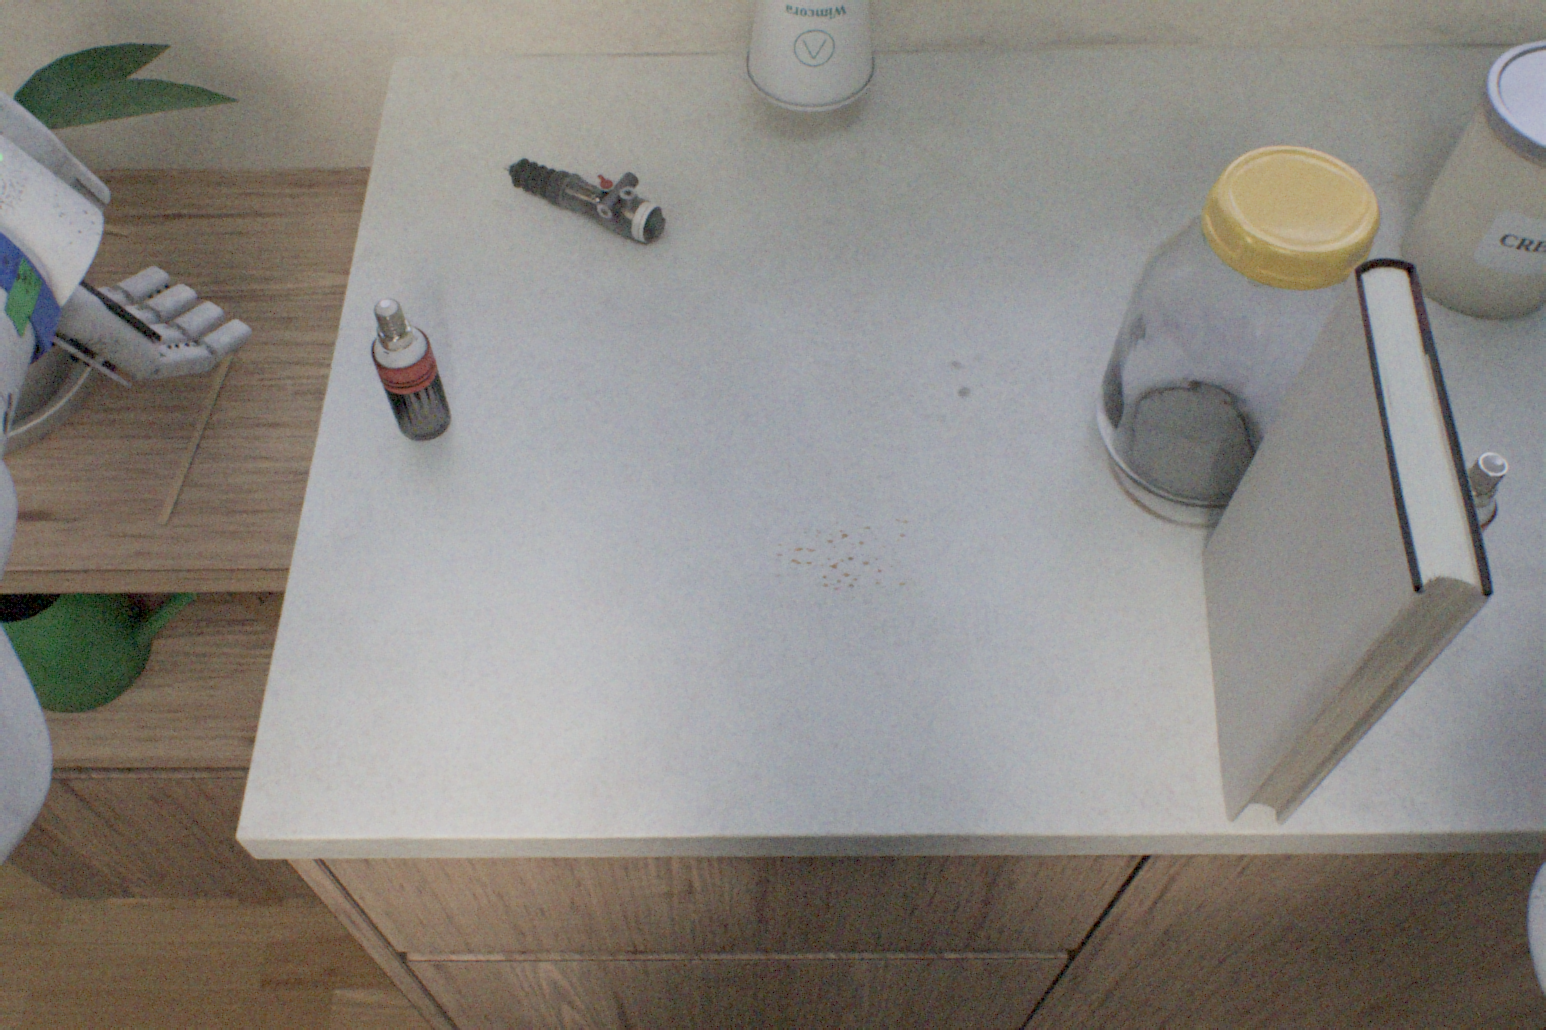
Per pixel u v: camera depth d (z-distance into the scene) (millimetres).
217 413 899
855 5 787
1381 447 492
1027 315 805
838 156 878
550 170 847
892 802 645
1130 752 657
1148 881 731
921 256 831
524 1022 1006
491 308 813
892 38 926
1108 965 874
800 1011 978
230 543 845
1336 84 909
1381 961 866
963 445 755
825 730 665
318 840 641
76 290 643
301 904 1529
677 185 866
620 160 879
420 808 646
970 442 756
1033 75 918
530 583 711
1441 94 902
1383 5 904
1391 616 473
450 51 934
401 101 912
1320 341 564
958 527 726
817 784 650
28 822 363
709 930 808
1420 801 642
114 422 896
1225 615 663
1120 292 813
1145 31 921
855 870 715
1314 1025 1015
